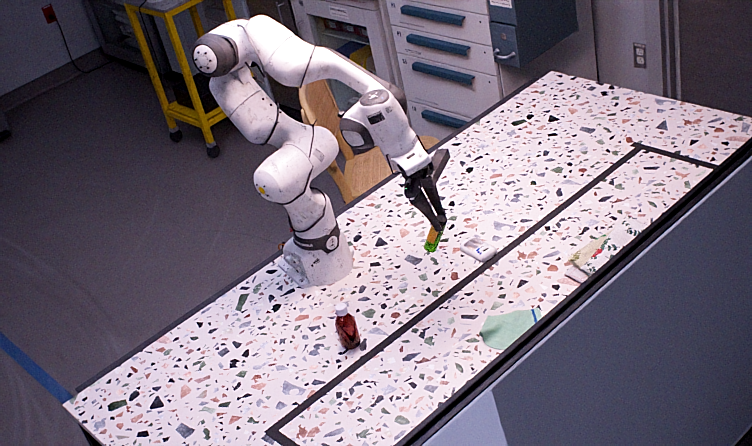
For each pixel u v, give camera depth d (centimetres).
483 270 247.2
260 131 238.8
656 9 393.7
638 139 281.7
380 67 443.5
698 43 396.5
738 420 185.1
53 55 647.0
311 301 251.9
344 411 216.5
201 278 429.8
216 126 551.1
